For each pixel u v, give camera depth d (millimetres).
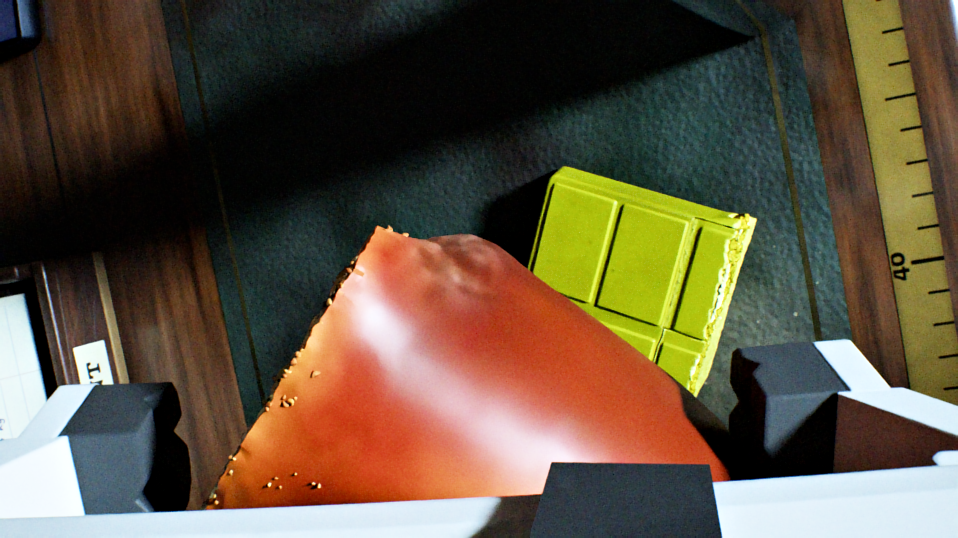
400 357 111
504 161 370
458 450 110
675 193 349
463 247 132
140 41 421
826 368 126
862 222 329
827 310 336
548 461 112
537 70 362
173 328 432
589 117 357
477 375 114
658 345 342
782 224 338
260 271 413
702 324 335
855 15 322
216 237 419
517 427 113
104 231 440
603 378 122
